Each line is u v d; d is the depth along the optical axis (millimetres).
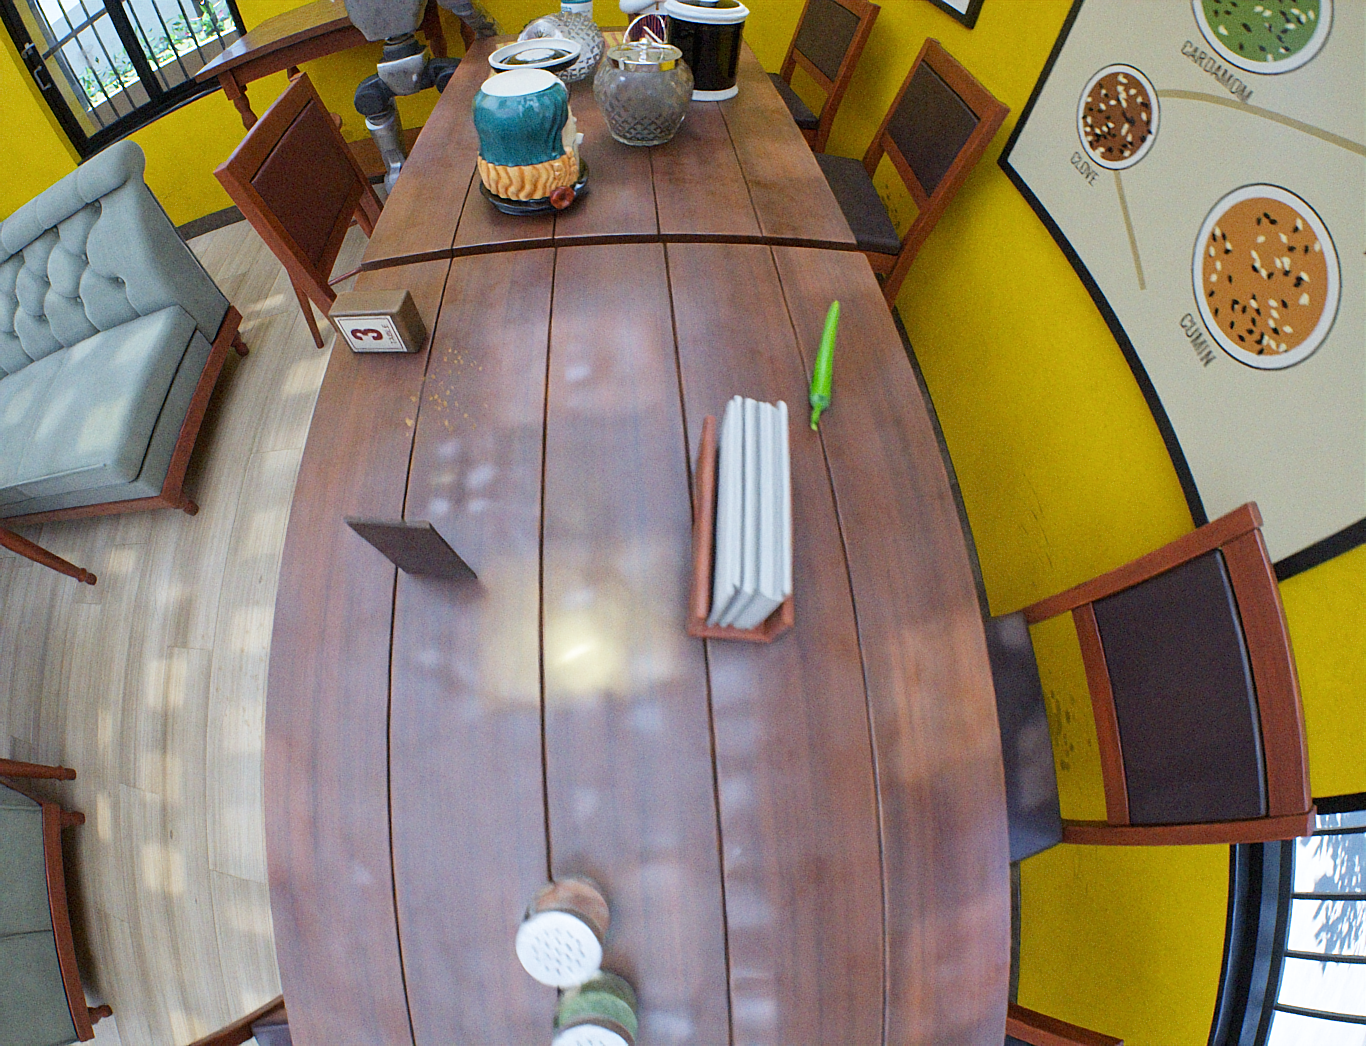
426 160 708
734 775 404
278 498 1300
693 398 533
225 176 574
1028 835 631
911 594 463
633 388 535
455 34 1309
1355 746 233
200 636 1142
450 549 389
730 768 406
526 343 555
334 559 459
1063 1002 633
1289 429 360
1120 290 632
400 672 424
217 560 1224
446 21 1252
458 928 346
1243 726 368
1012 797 656
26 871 582
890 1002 324
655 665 436
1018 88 725
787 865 376
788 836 385
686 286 593
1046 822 637
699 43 687
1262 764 330
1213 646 429
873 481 505
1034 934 798
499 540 471
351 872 356
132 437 959
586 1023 254
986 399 1108
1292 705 304
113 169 703
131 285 959
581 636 443
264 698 1099
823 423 527
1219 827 368
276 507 1290
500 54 557
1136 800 514
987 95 725
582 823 386
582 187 636
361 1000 309
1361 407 241
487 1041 306
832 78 1214
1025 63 673
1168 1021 367
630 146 717
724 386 539
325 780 384
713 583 409
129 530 1243
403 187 678
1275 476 391
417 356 547
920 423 534
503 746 406
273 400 1423
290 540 464
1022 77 700
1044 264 827
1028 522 992
